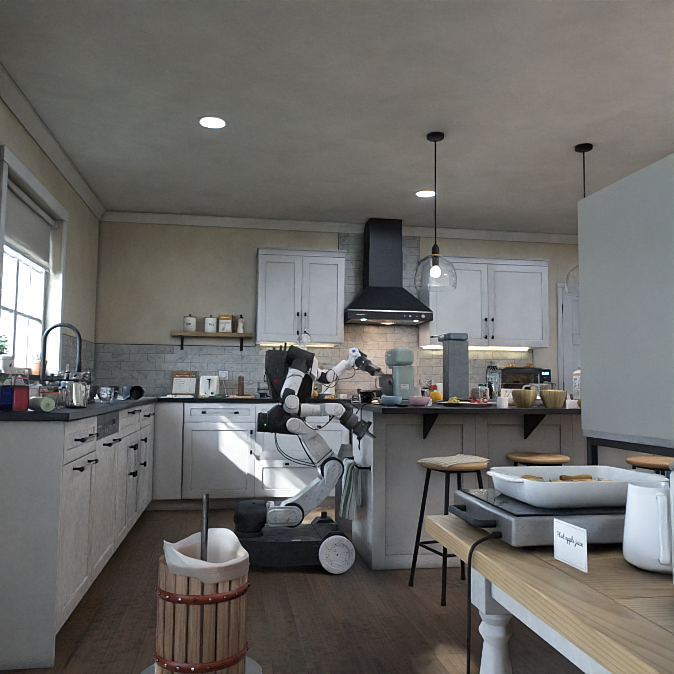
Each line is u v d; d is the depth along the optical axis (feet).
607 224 8.584
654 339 7.608
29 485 7.804
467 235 21.151
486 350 21.007
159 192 17.387
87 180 16.425
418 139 13.481
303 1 8.687
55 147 13.941
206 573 5.732
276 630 8.933
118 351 19.162
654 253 7.645
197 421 17.451
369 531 12.194
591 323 8.895
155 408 17.304
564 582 3.051
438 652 8.248
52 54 10.155
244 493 17.510
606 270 8.581
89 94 11.544
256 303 19.839
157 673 5.846
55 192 14.607
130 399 15.104
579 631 2.556
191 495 17.285
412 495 12.157
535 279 20.276
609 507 3.848
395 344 20.534
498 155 14.360
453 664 7.895
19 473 7.796
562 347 21.430
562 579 3.098
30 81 11.071
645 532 3.237
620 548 3.716
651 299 7.678
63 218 15.094
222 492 17.420
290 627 9.049
